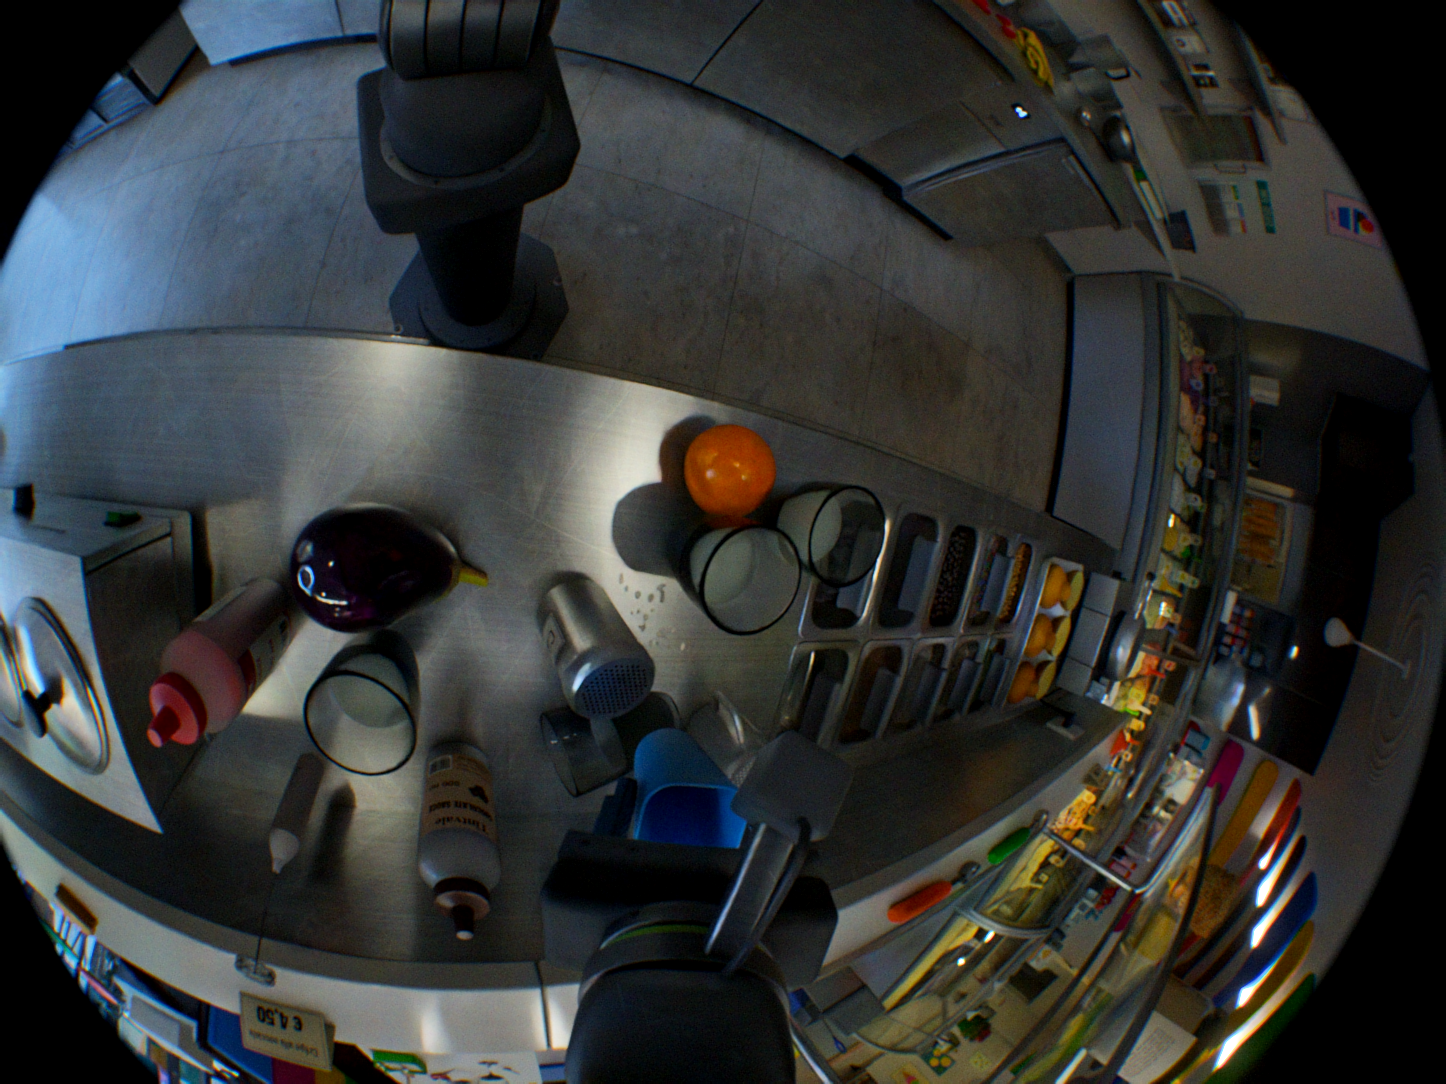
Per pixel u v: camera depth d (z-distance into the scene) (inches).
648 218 44.30
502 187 13.09
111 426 6.25
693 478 14.34
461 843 10.90
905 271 60.27
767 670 19.95
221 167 18.92
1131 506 70.20
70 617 3.26
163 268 19.62
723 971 3.64
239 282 26.67
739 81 34.61
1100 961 103.52
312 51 17.26
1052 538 29.53
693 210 45.95
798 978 5.10
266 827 10.22
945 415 70.28
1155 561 71.36
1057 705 37.55
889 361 62.69
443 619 13.88
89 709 3.52
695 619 17.81
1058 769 24.53
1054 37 19.40
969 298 67.43
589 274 43.76
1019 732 31.21
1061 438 88.82
